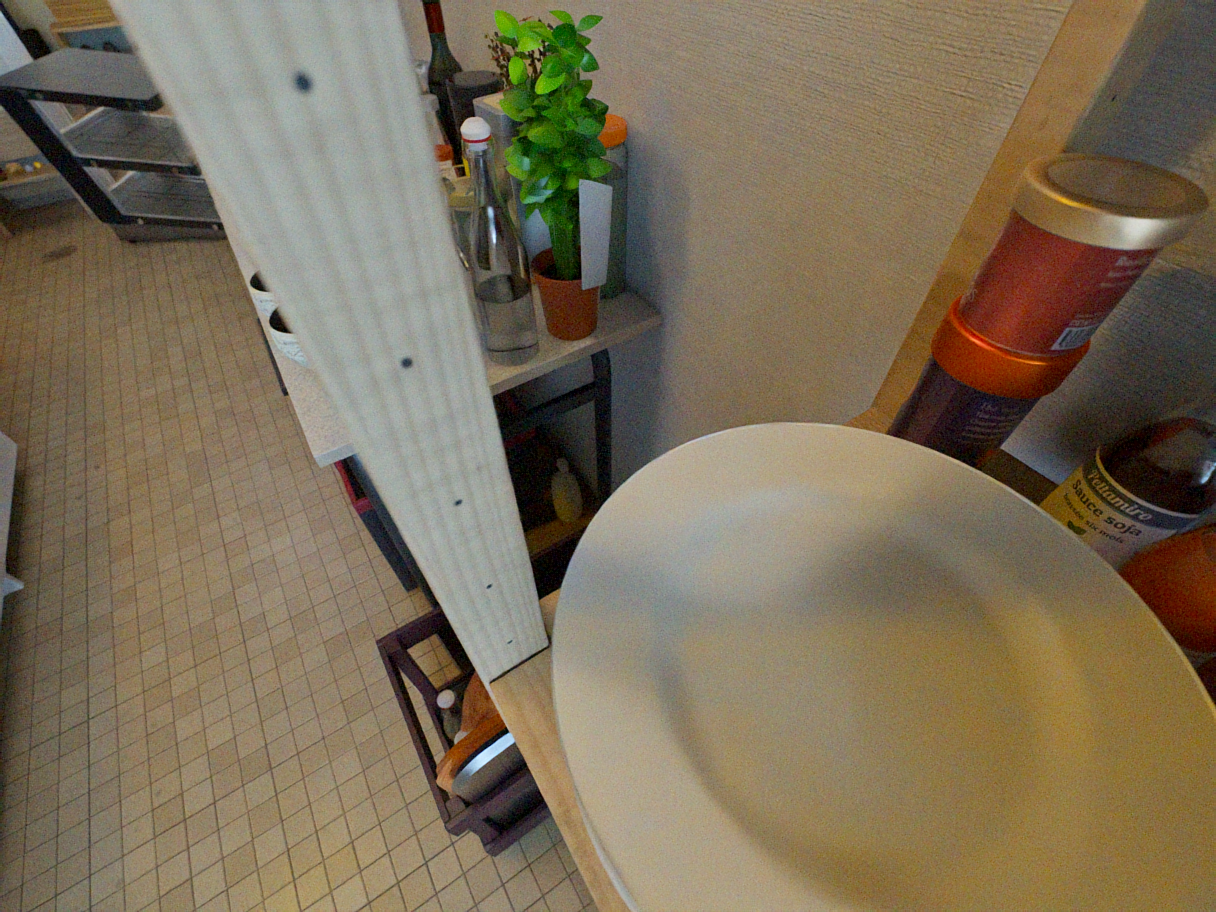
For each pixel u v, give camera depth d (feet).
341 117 0.338
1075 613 0.774
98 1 11.827
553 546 3.161
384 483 0.553
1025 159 0.965
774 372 2.107
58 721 3.777
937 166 1.309
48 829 3.358
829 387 1.900
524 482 4.250
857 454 0.974
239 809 3.407
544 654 1.043
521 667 1.027
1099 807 0.626
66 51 7.716
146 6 0.267
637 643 0.762
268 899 3.112
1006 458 1.341
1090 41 0.835
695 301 2.341
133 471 5.286
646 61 1.982
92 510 4.983
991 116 1.176
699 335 2.421
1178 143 0.962
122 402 5.953
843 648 0.788
